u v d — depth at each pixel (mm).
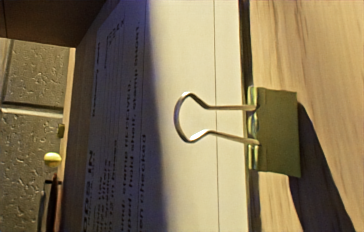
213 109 98
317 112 93
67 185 488
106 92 324
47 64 686
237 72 127
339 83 88
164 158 179
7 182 609
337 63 89
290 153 97
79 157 426
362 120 82
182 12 180
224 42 138
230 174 124
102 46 369
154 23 219
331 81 90
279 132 98
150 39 223
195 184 146
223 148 130
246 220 113
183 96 98
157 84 201
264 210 108
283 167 96
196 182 145
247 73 124
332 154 88
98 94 357
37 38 562
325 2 95
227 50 135
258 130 97
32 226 596
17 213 598
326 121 90
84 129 419
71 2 408
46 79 677
